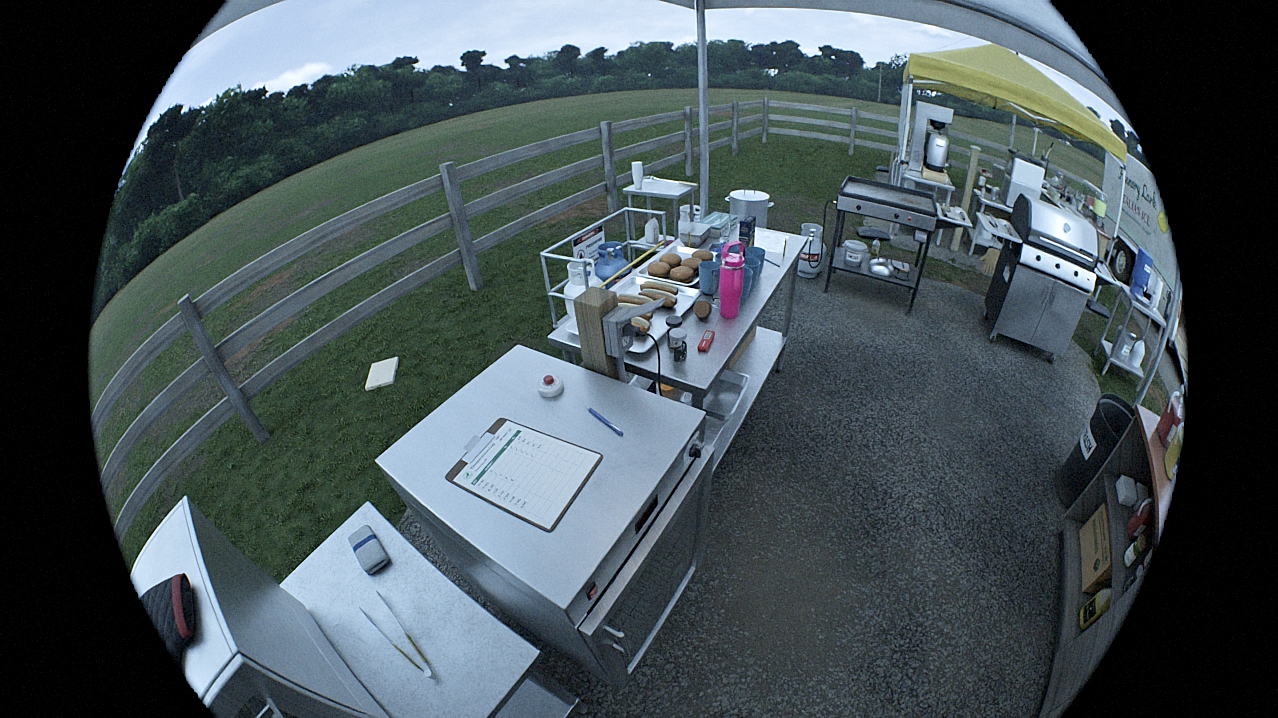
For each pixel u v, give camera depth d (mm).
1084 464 1376
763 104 9340
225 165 31515
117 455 1148
